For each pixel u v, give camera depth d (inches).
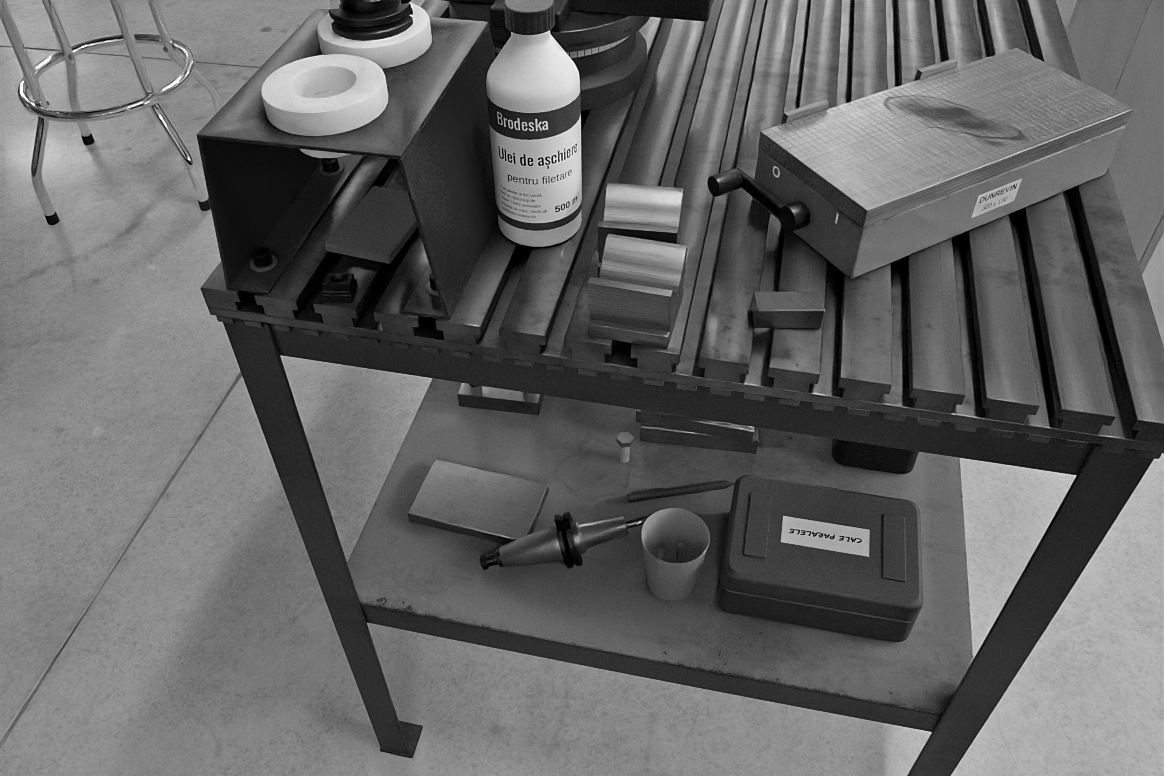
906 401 27.01
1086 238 31.39
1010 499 65.79
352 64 26.88
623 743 54.14
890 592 39.21
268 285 29.67
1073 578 30.66
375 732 52.35
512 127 27.91
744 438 47.44
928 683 39.50
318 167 34.35
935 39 42.69
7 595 61.57
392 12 27.78
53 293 83.32
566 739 54.37
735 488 43.26
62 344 78.60
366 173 34.22
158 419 72.44
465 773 53.06
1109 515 28.31
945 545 44.33
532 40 26.76
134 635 59.42
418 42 28.35
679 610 42.18
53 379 75.70
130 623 60.03
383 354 30.73
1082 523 28.80
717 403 28.95
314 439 70.77
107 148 100.17
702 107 37.11
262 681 57.14
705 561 43.96
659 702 55.85
